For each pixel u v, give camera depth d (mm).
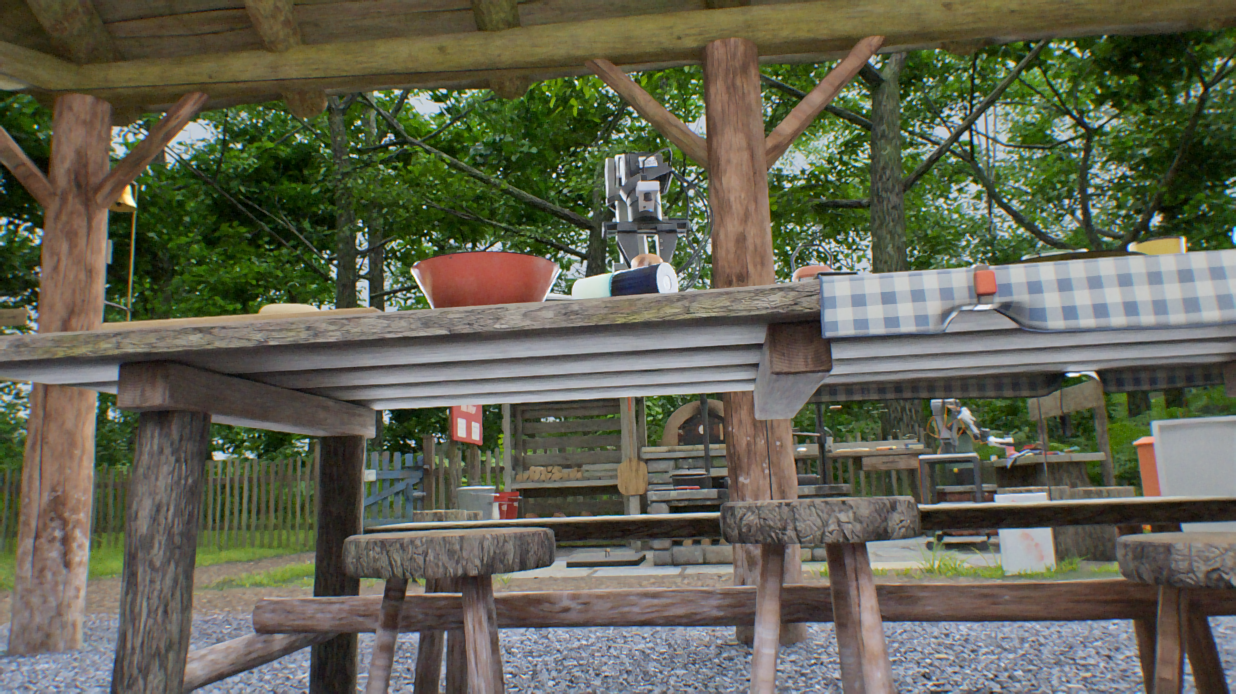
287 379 1534
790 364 1161
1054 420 18412
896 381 1900
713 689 2205
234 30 3748
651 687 2253
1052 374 1881
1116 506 1666
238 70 3487
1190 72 16283
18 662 3001
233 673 1464
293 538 10801
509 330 1179
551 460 9146
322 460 1907
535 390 1823
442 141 25501
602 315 1169
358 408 1936
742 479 2939
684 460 7912
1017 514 1685
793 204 13747
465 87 3860
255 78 3489
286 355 1291
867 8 3169
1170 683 1190
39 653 3175
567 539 1781
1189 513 1644
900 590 1434
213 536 11003
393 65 3412
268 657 1561
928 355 1532
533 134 19691
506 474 8659
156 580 1268
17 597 3217
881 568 5177
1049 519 1673
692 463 7898
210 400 1384
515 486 8632
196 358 1289
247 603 4569
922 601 1419
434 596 1544
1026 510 1687
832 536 1140
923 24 3161
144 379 1286
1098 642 2617
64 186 3479
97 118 3582
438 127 27183
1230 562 1079
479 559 1213
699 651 2779
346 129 27967
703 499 5972
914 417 11987
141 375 1288
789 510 1161
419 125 27514
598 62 3333
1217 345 1546
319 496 1907
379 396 1824
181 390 1312
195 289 13083
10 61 3392
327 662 1838
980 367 1720
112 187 3541
